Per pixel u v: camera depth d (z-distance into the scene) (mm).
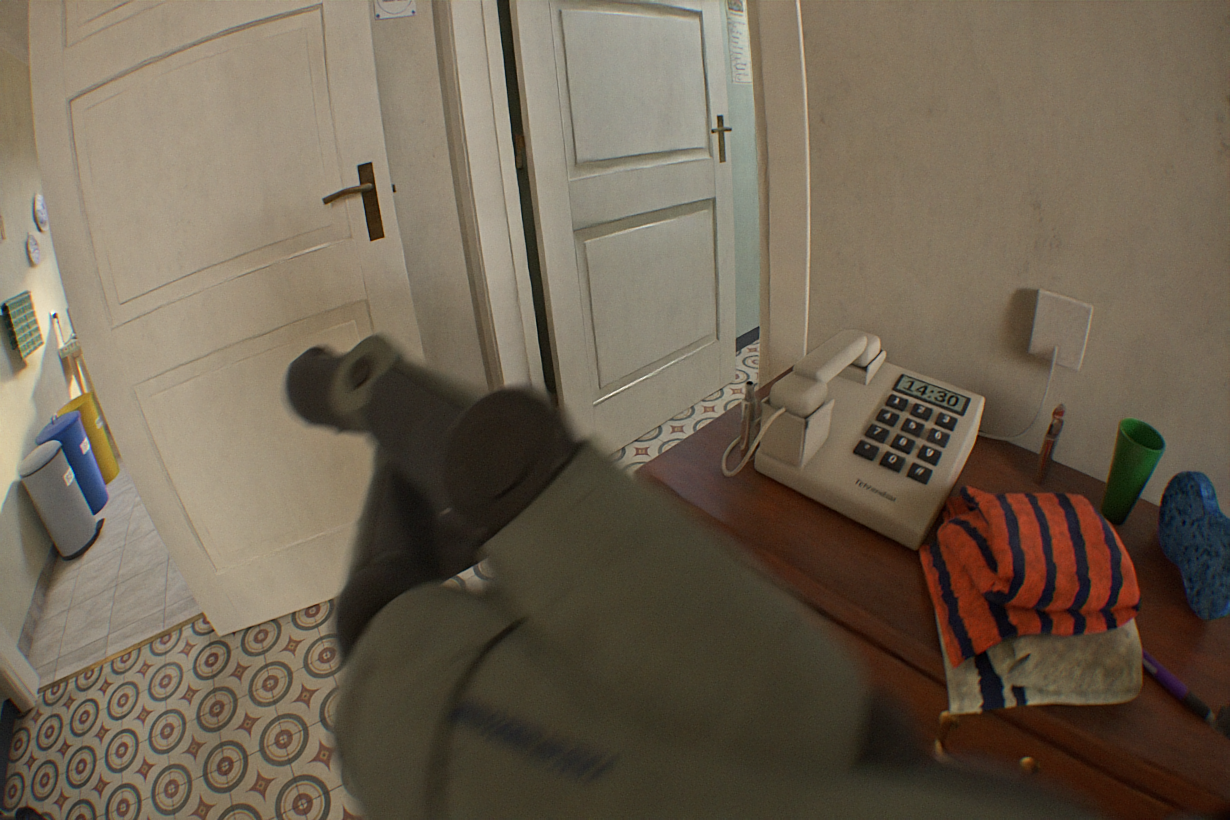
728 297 2177
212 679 1084
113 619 1214
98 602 1272
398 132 1338
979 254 460
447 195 1494
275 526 1248
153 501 1030
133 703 938
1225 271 211
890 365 537
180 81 801
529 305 1611
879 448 450
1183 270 256
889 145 507
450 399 80
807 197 619
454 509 65
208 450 1095
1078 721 193
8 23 1046
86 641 1093
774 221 674
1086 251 351
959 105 418
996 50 358
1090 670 195
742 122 2249
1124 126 271
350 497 1344
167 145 835
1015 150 385
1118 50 245
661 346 1991
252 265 1045
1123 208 301
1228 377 226
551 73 1386
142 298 909
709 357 2196
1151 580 249
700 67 1757
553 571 51
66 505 1449
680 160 1815
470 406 74
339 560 1374
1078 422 401
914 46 432
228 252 998
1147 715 163
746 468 517
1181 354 276
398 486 92
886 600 341
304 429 1224
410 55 1284
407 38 1260
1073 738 191
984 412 505
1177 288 267
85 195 748
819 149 585
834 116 550
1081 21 266
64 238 735
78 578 1368
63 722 779
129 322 895
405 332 1287
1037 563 248
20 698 729
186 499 1094
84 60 628
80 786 629
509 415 69
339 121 1036
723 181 1975
